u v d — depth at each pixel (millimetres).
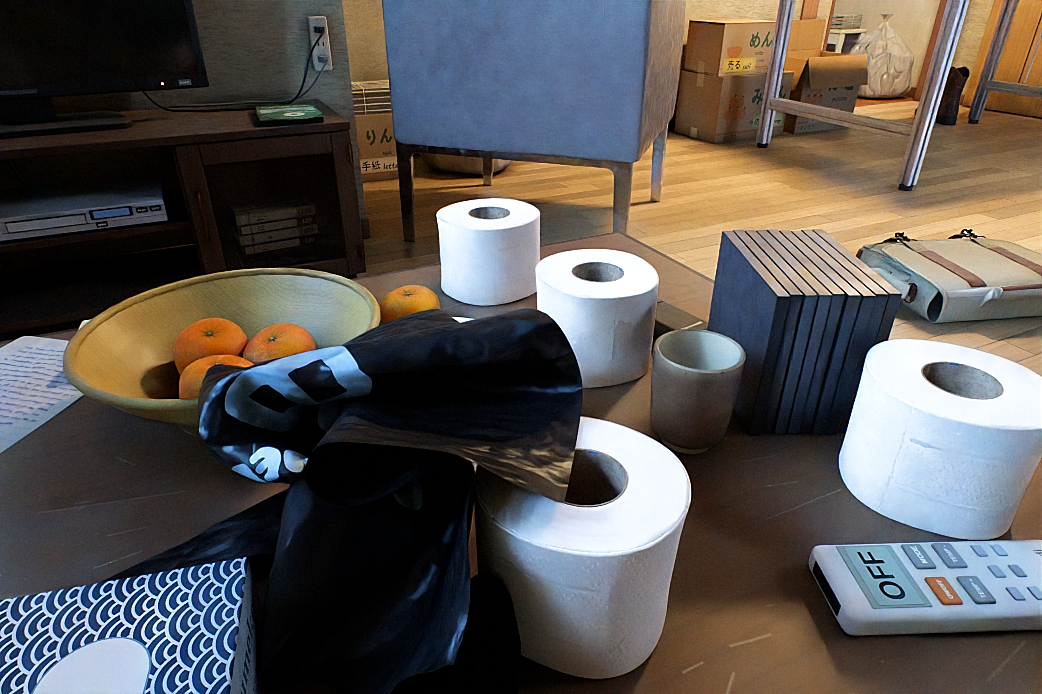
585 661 347
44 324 1427
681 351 535
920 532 449
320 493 340
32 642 303
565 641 343
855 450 473
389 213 2270
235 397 383
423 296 672
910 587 383
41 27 1348
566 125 1696
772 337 499
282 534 347
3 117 1395
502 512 336
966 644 374
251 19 1673
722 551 434
